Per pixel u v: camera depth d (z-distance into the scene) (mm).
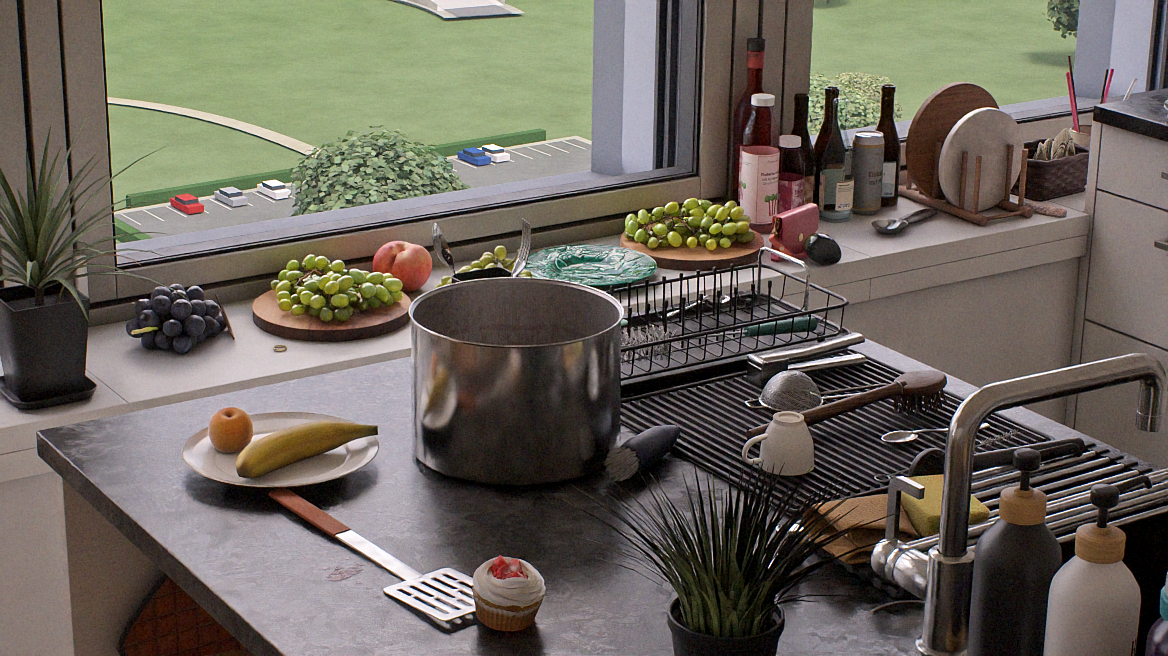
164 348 3313
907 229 3995
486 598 1996
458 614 2023
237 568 2129
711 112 3985
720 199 4068
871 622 2038
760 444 2442
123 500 2279
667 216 3822
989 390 1918
